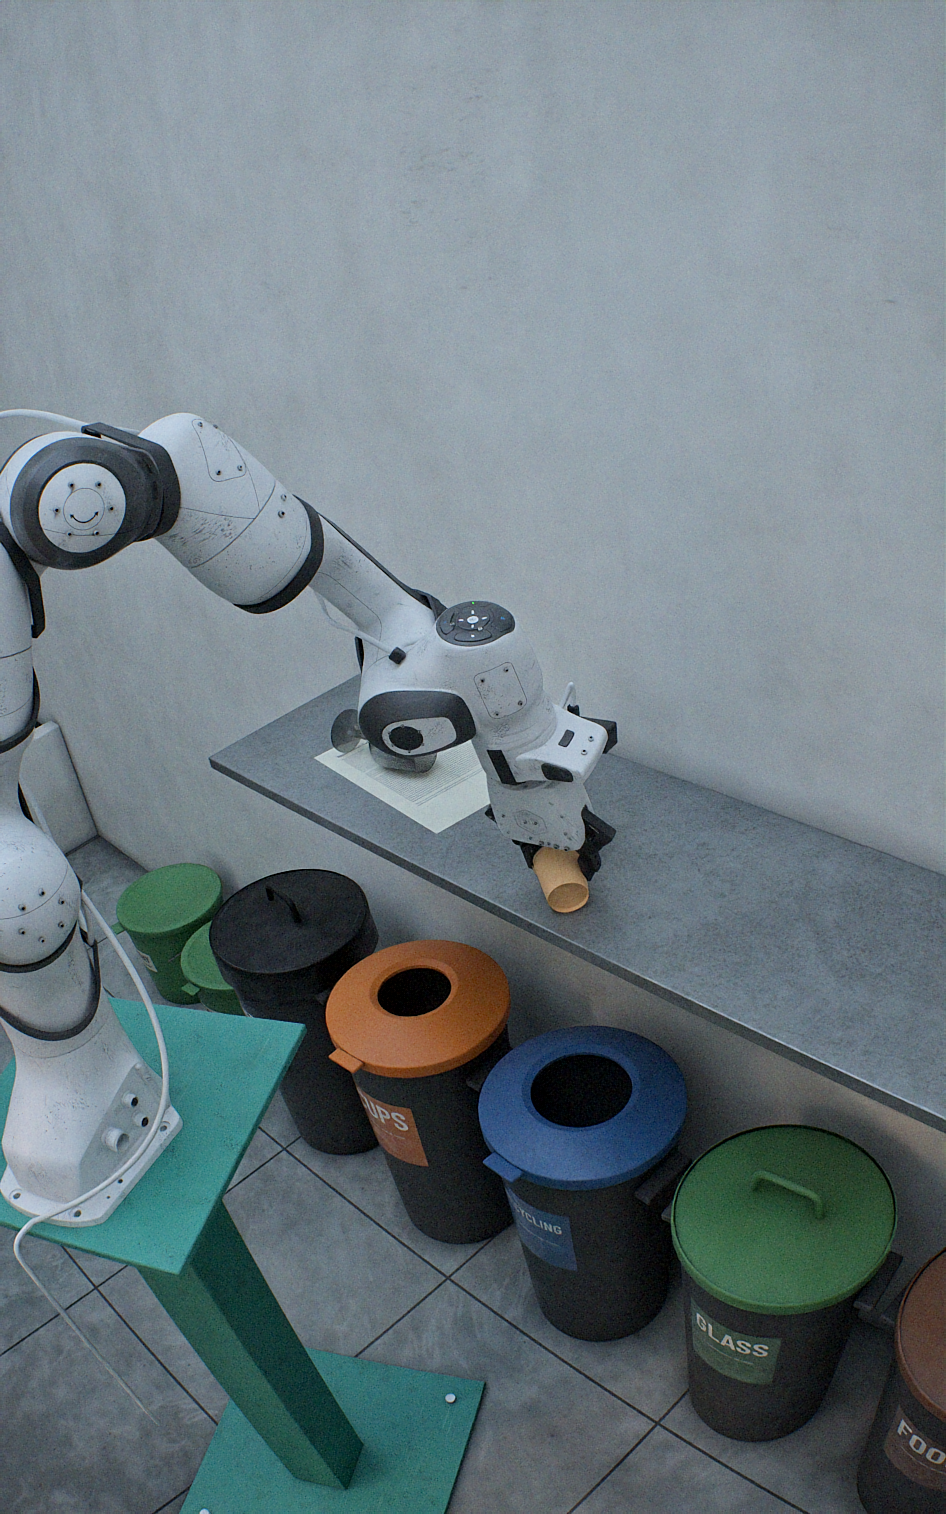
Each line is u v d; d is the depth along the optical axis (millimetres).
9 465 791
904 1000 1024
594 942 1170
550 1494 1515
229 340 1647
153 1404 1717
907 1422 1141
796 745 1252
